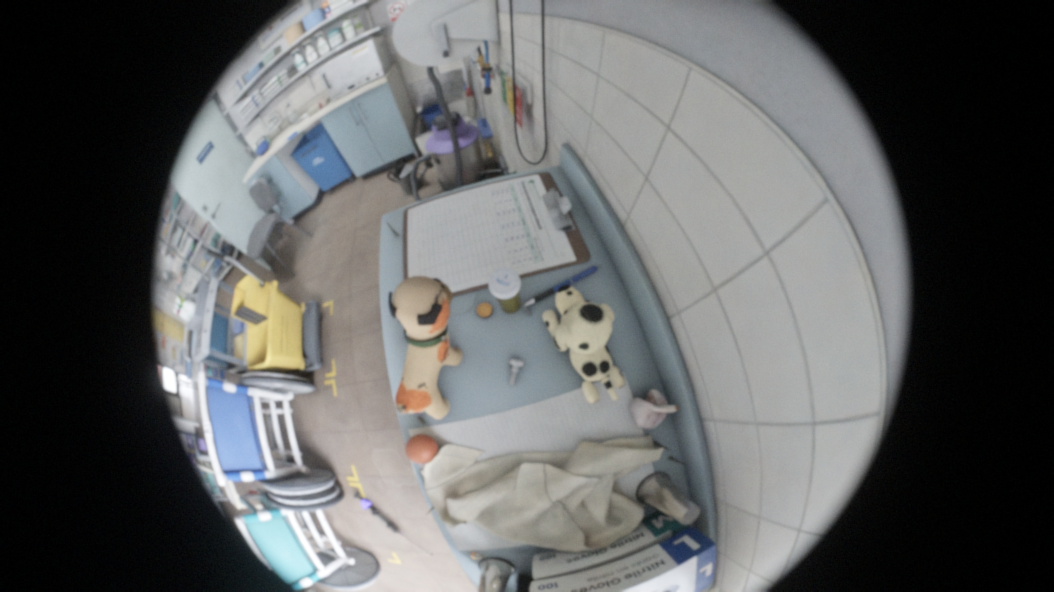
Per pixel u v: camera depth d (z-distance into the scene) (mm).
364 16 562
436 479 265
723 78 89
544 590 124
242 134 653
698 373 248
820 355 78
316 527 628
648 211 276
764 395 139
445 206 441
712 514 177
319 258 1478
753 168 110
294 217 1659
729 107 101
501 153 1410
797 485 62
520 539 221
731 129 112
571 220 422
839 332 60
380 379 1161
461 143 1194
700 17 57
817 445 59
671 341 285
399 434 1050
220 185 580
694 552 110
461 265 392
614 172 318
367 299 1341
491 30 481
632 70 175
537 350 345
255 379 583
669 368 291
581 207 438
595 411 310
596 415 308
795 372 103
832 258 63
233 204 828
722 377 203
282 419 979
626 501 240
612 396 287
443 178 1426
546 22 250
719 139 129
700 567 88
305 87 854
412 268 391
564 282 372
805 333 94
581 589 115
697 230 202
